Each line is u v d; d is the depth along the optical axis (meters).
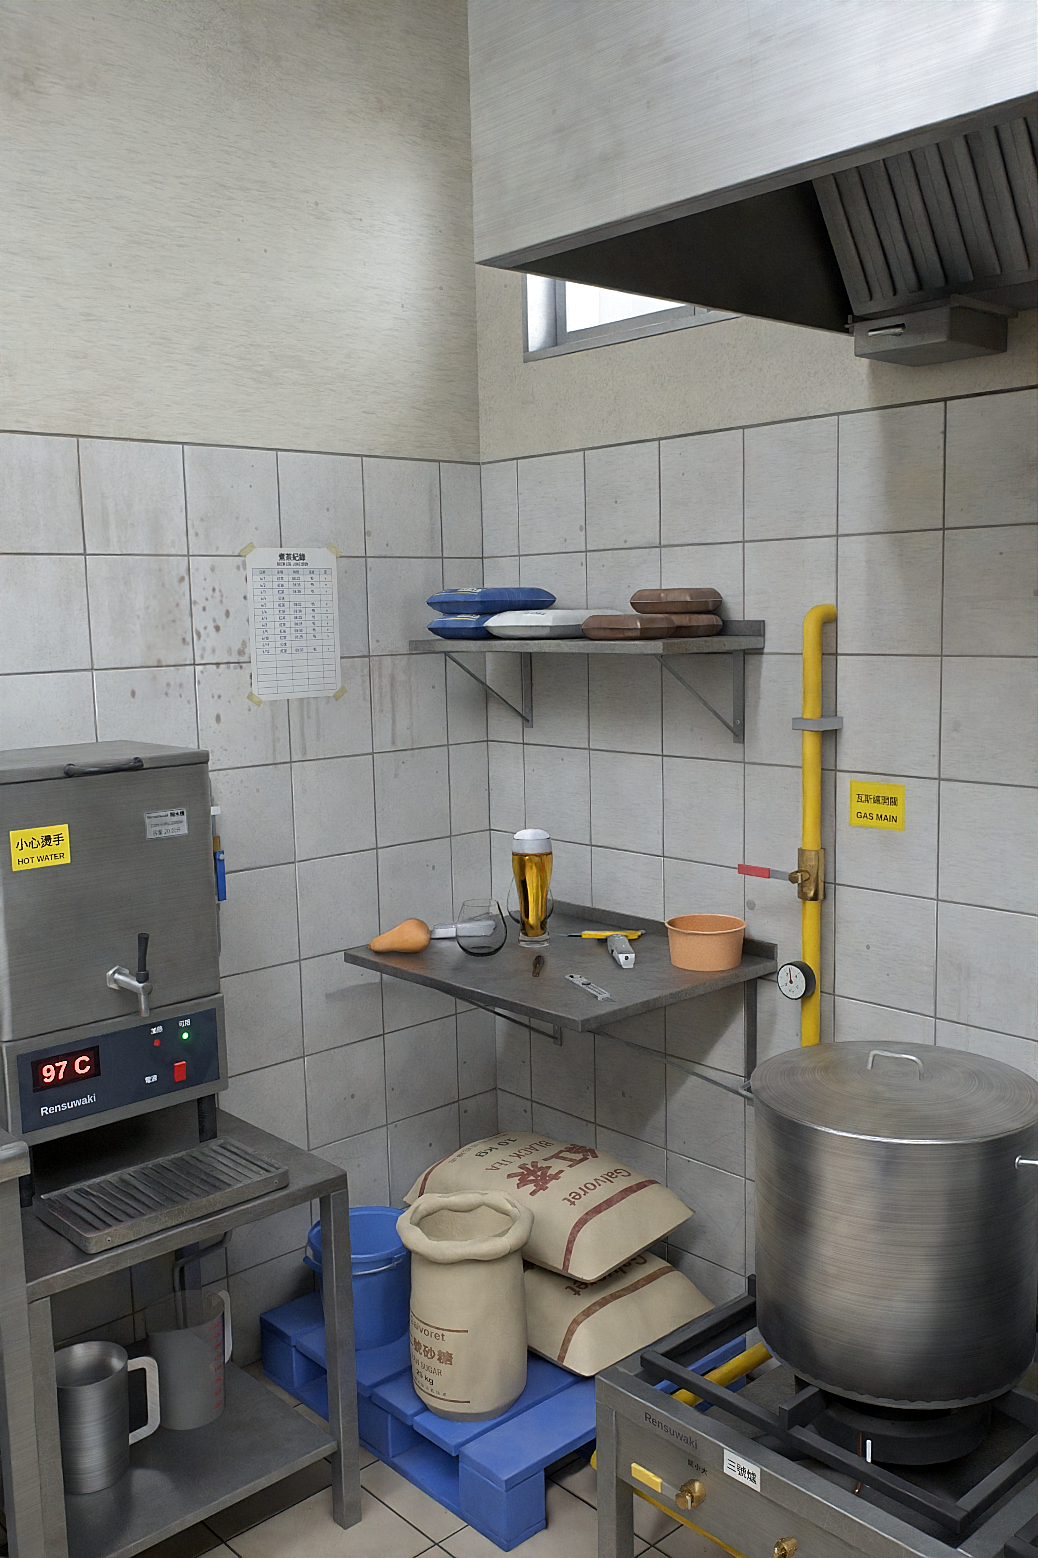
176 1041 2.271
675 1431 1.923
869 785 2.389
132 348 2.478
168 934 2.248
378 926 2.958
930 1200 1.795
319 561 2.781
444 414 2.965
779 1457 1.831
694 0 1.438
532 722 3.005
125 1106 2.221
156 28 2.460
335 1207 2.241
